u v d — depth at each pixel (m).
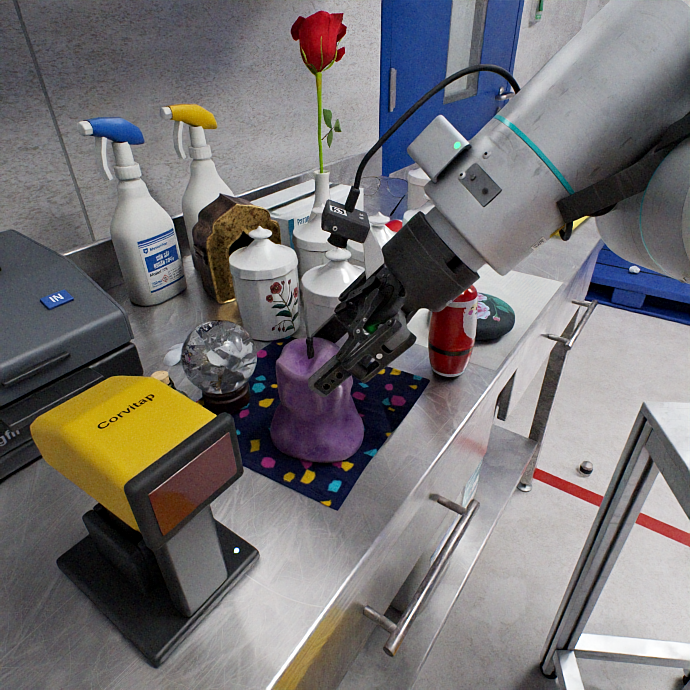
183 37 0.864
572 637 1.012
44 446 0.296
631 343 2.255
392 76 1.396
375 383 0.583
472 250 0.372
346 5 1.173
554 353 1.277
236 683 0.321
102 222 0.846
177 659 0.334
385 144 1.491
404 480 0.459
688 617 1.226
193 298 0.781
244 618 0.355
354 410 0.494
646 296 2.632
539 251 0.909
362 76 1.304
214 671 0.327
